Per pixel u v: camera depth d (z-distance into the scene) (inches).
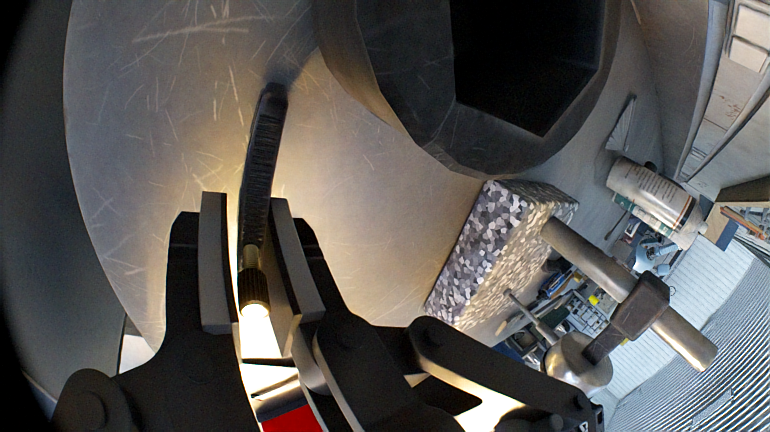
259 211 1.99
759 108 6.37
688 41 6.71
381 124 4.57
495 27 2.95
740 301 149.72
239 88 2.85
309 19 2.93
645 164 23.29
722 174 21.46
